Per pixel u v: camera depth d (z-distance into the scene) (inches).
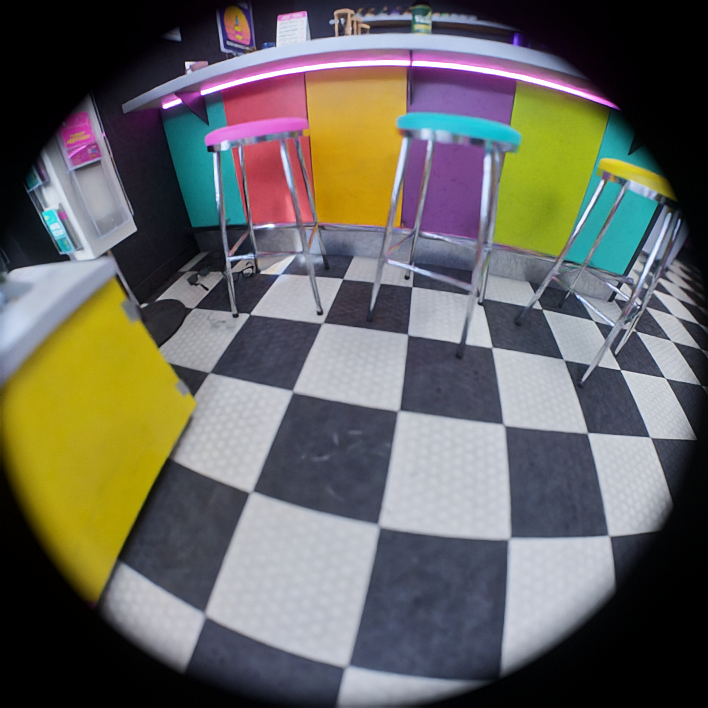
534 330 35.65
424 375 30.80
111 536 14.28
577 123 23.75
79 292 11.62
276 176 42.60
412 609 14.76
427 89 27.58
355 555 18.12
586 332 35.11
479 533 18.43
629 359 30.48
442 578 16.24
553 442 23.39
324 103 32.00
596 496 18.47
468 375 30.48
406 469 23.24
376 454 24.46
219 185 26.95
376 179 39.88
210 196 47.42
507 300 40.92
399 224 44.85
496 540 17.77
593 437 22.95
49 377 10.59
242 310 40.67
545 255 36.01
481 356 32.48
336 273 47.07
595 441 22.57
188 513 20.03
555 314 38.35
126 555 16.33
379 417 27.26
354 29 22.58
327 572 17.17
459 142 17.72
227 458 24.19
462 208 39.69
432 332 35.80
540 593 13.86
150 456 19.36
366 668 11.74
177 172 43.99
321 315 38.91
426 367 31.62
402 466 23.47
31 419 9.40
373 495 21.71
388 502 21.19
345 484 22.51
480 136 16.91
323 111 32.99
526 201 35.23
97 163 20.57
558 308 39.53
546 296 42.02
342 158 38.35
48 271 14.28
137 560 16.22
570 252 38.24
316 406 28.42
